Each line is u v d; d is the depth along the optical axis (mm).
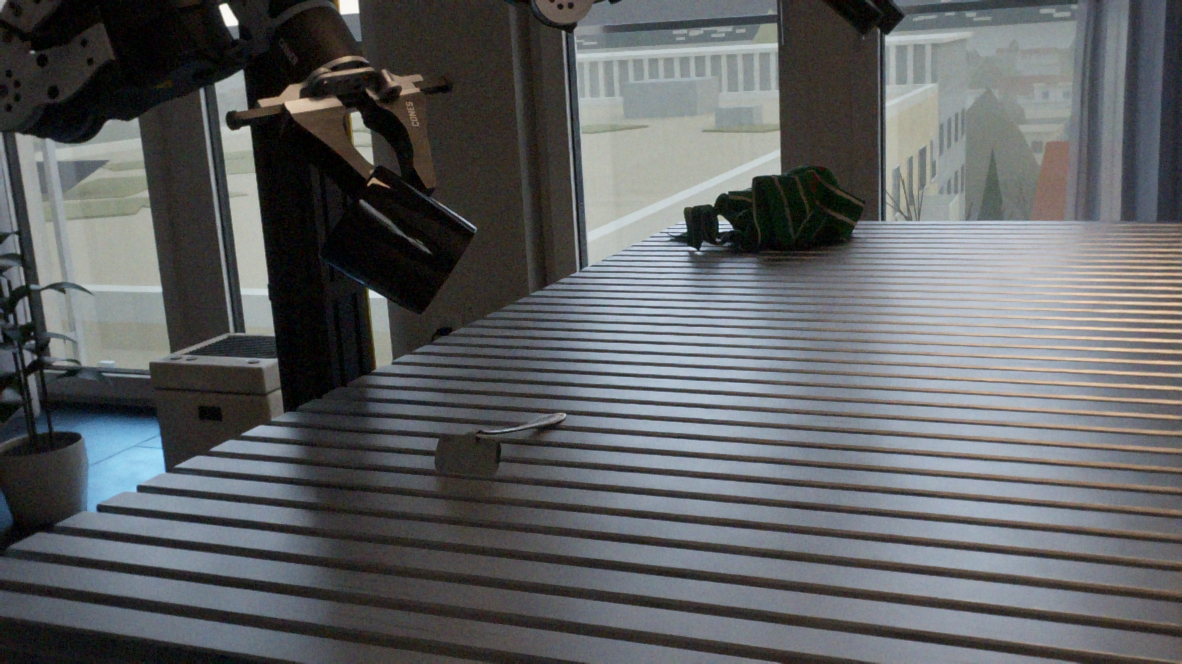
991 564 582
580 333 1083
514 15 2956
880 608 545
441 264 836
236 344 2400
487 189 3057
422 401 906
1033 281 1182
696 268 1347
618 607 560
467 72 3006
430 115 3068
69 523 705
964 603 547
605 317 1139
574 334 1080
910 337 1003
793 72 2801
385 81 889
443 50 3016
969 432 767
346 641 544
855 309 1111
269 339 2425
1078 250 1319
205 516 704
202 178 3460
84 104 928
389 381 964
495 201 3056
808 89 2817
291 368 1172
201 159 3447
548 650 525
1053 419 782
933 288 1178
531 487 717
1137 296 1104
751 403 852
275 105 854
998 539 609
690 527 646
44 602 603
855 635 522
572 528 654
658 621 545
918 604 555
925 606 554
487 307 3131
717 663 506
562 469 744
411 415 873
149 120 3481
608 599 577
